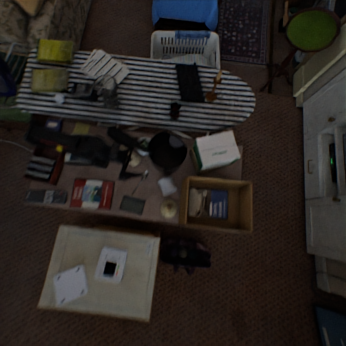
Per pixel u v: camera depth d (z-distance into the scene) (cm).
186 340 154.0
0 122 157.5
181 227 171.7
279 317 158.5
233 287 162.3
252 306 159.6
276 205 177.2
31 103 110.2
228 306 159.3
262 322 157.5
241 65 208.4
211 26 199.1
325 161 159.3
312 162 167.8
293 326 157.6
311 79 178.5
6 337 154.4
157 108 110.7
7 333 154.9
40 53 114.2
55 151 109.7
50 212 173.1
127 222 172.0
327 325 152.4
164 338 154.1
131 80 114.3
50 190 103.3
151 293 95.6
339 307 161.4
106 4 222.8
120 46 211.3
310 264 167.1
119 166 108.9
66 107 110.1
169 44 197.2
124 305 94.3
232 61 209.1
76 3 196.4
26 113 154.7
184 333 154.9
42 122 171.4
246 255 167.7
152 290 95.9
